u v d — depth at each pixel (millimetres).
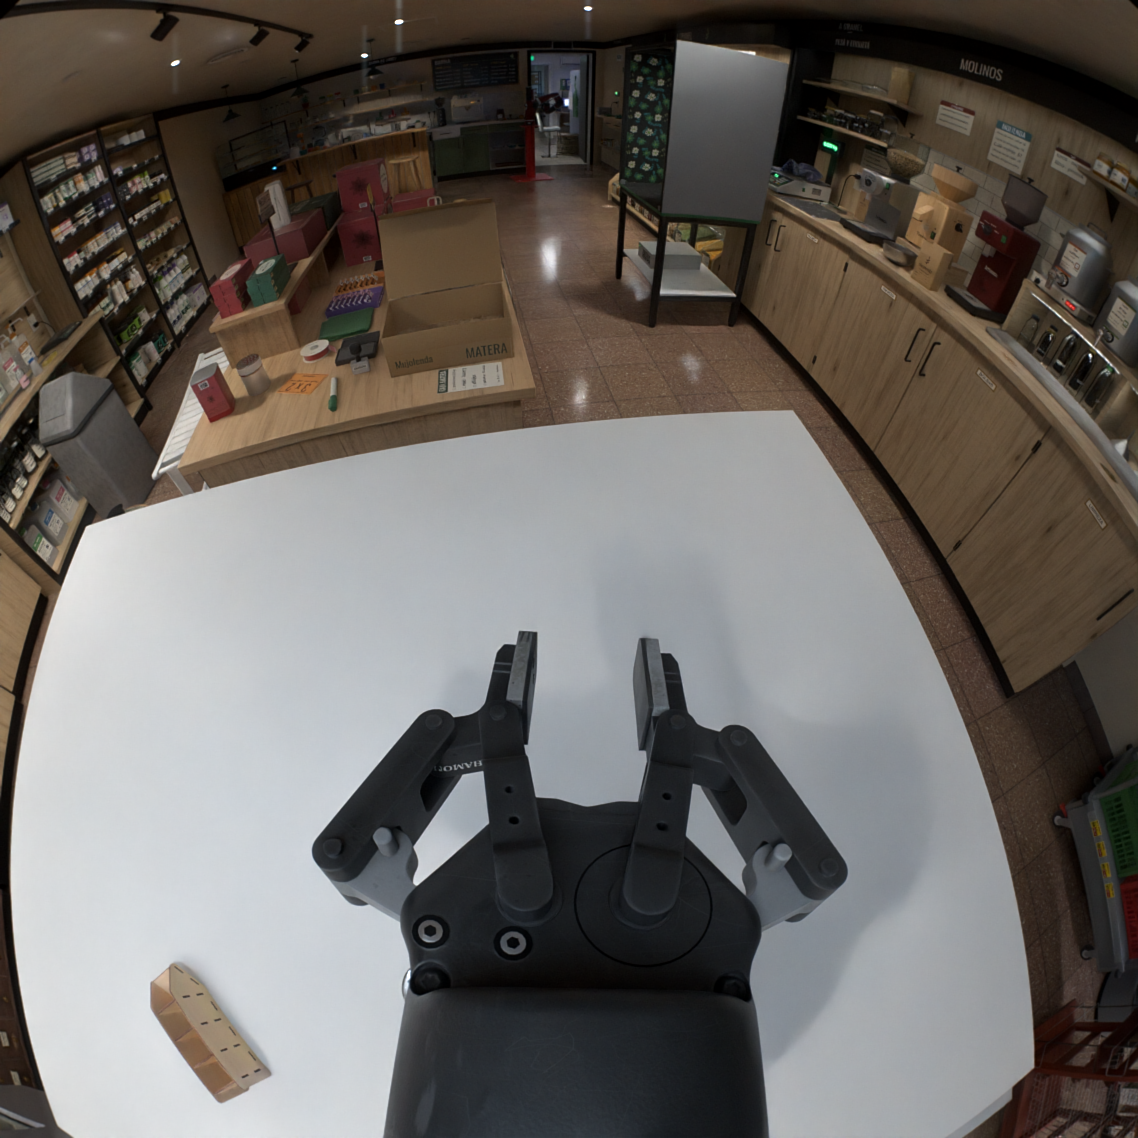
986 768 1272
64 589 652
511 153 5762
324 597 658
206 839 454
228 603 648
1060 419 980
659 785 116
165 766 499
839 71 1555
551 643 625
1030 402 1082
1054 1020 606
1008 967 337
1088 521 946
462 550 705
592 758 544
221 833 462
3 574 1235
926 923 403
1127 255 678
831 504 769
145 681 566
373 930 422
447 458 813
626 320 2749
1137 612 1050
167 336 2822
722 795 140
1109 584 886
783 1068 324
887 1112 255
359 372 1067
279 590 663
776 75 1388
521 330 2662
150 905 386
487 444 832
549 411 2215
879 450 1941
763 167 1857
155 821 454
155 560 693
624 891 89
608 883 98
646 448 829
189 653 597
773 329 2532
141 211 2059
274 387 1066
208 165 3131
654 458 816
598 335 2630
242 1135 218
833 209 2029
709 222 2153
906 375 1646
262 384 1043
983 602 1466
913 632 633
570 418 2186
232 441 952
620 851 106
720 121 1635
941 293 1425
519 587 671
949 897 417
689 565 694
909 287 1441
